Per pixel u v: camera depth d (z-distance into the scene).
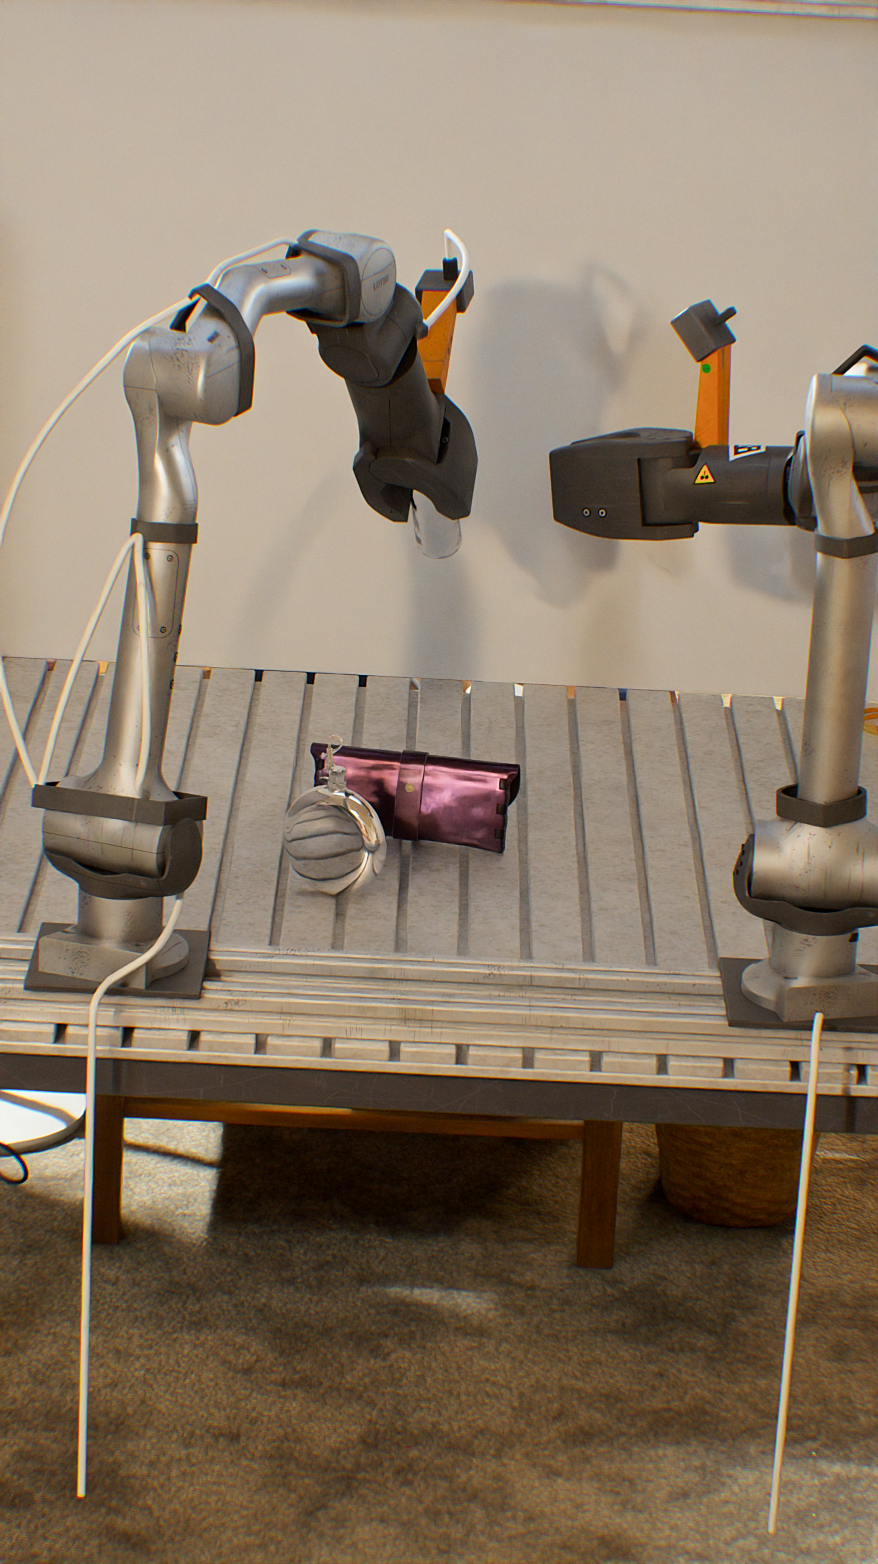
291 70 3.794
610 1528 3.900
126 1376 4.150
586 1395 4.161
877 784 3.740
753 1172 4.530
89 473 3.920
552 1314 4.337
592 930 3.344
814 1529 3.916
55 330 3.875
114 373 3.888
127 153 3.820
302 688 3.930
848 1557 3.868
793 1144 4.521
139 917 3.090
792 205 3.830
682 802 3.663
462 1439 4.058
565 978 3.160
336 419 3.900
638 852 3.564
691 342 3.319
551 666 3.977
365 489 3.411
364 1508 3.912
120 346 3.041
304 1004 3.081
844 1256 4.513
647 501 3.335
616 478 3.338
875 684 3.979
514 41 3.783
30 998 3.081
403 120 3.808
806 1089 3.086
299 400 3.895
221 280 3.063
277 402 3.896
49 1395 4.099
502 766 3.497
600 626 3.963
